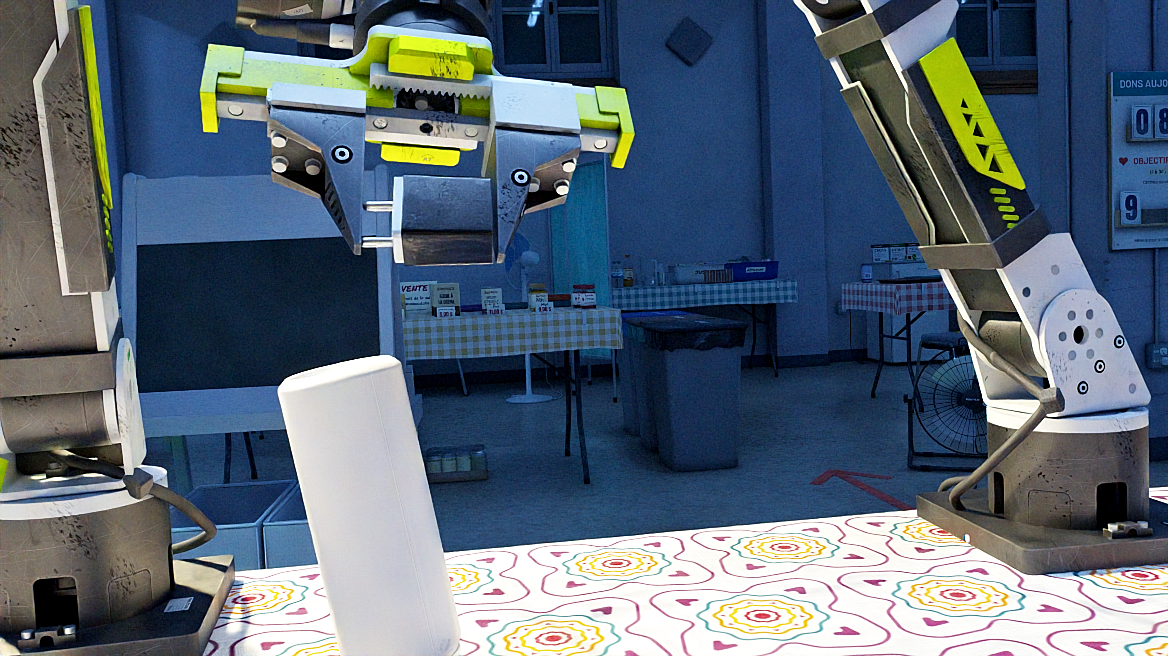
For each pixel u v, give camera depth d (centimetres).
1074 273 59.7
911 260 806.6
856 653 46.6
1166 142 400.8
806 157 801.1
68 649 47.6
